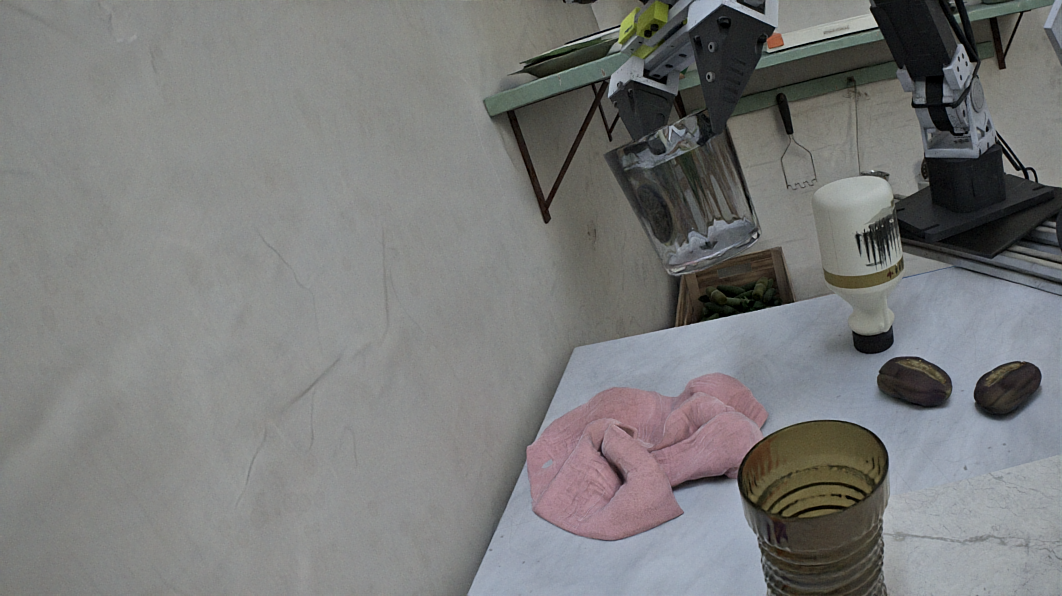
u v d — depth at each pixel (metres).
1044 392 0.410
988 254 0.573
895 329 0.589
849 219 0.510
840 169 1.651
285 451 0.364
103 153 0.278
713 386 0.556
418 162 0.593
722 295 1.699
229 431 0.327
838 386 0.545
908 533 0.360
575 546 0.482
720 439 0.483
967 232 0.635
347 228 0.470
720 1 0.336
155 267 0.302
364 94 0.527
